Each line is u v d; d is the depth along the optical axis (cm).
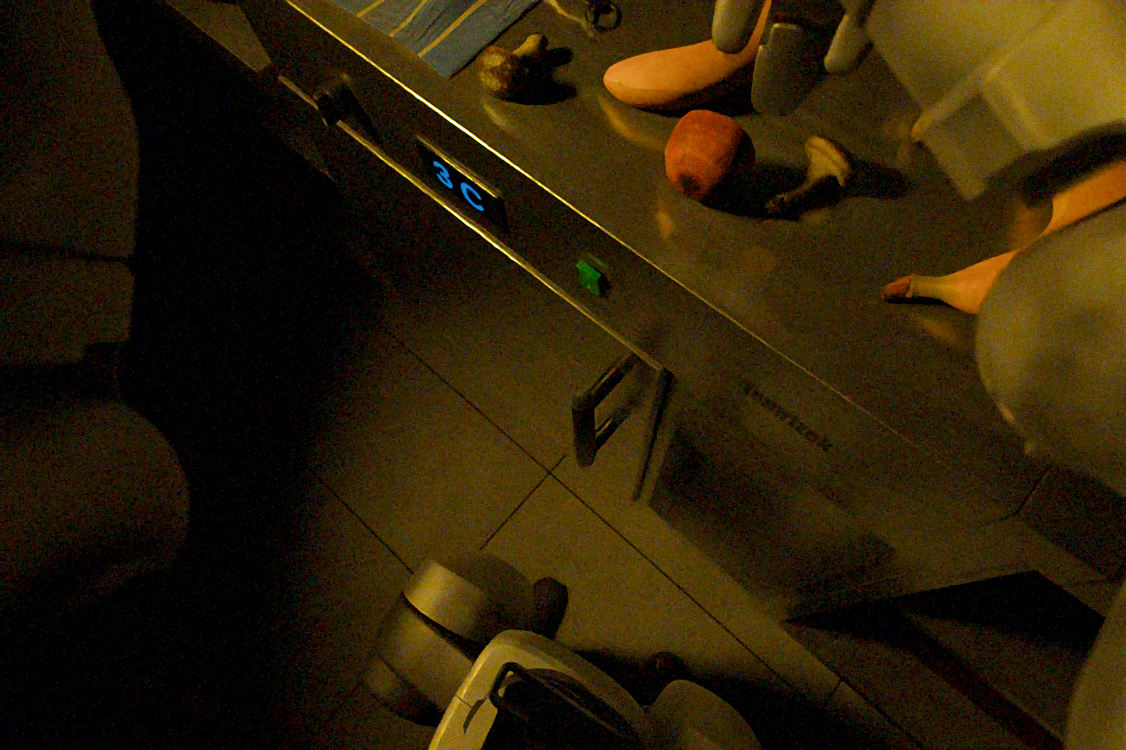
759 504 68.1
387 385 137.7
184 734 114.0
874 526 54.6
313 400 137.0
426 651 50.5
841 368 38.6
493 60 45.4
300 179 138.4
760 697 112.4
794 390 41.1
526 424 133.0
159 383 139.8
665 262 42.0
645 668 113.2
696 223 43.1
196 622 120.9
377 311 144.9
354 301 146.1
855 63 33.4
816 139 41.4
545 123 46.9
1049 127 13.4
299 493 129.3
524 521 125.3
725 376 49.0
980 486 35.7
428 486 128.7
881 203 43.1
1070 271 14.6
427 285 92.3
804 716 111.2
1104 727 12.8
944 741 94.7
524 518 125.5
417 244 80.3
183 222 156.0
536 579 121.1
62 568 14.6
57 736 115.0
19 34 13.9
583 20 50.7
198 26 74.7
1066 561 35.2
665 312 48.2
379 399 136.5
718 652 115.2
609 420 76.5
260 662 117.7
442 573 54.2
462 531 125.0
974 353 38.7
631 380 62.6
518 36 50.3
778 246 42.1
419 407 135.4
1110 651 13.6
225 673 117.3
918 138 43.4
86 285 15.4
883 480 44.2
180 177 161.3
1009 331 15.9
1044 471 36.1
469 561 58.6
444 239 71.3
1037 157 13.8
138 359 142.3
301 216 134.7
